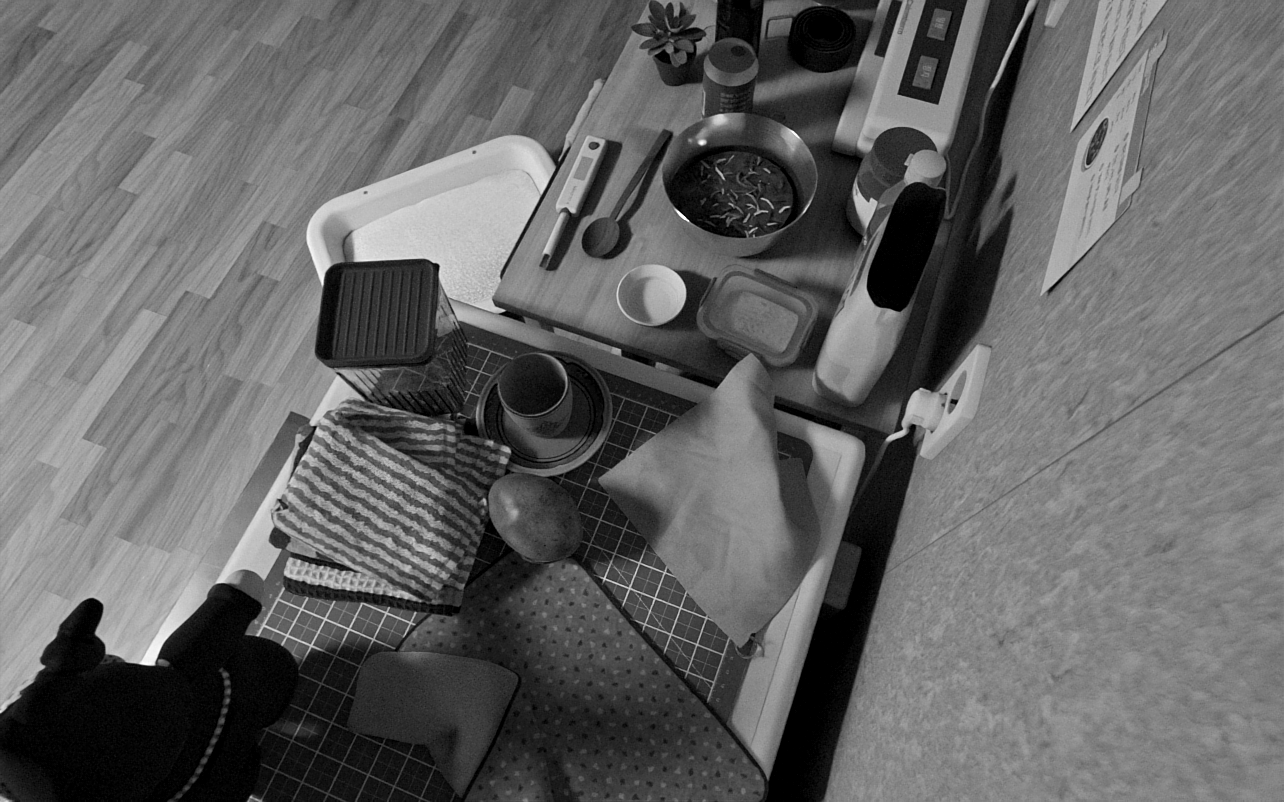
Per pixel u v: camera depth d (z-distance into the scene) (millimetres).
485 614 698
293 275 1854
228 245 1887
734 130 924
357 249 1776
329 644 691
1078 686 313
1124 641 291
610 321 894
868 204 873
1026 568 409
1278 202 292
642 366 798
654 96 1019
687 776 647
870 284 842
